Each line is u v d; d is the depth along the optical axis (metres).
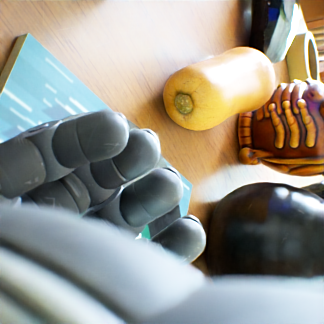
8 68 0.195
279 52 0.474
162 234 0.191
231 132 0.432
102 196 0.176
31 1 0.213
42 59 0.209
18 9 0.206
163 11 0.327
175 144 0.335
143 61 0.301
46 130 0.145
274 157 0.421
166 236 0.189
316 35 2.673
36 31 0.216
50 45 0.224
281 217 0.327
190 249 0.186
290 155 0.408
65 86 0.223
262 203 0.339
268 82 0.360
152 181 0.186
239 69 0.331
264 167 0.518
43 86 0.210
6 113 0.190
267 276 0.320
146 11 0.306
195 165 0.362
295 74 0.629
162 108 0.320
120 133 0.147
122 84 0.279
